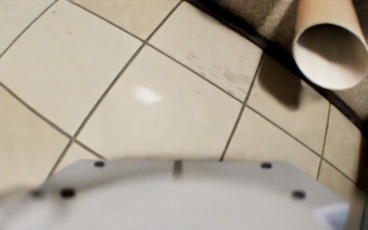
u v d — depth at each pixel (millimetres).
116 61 289
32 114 235
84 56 278
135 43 307
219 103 314
